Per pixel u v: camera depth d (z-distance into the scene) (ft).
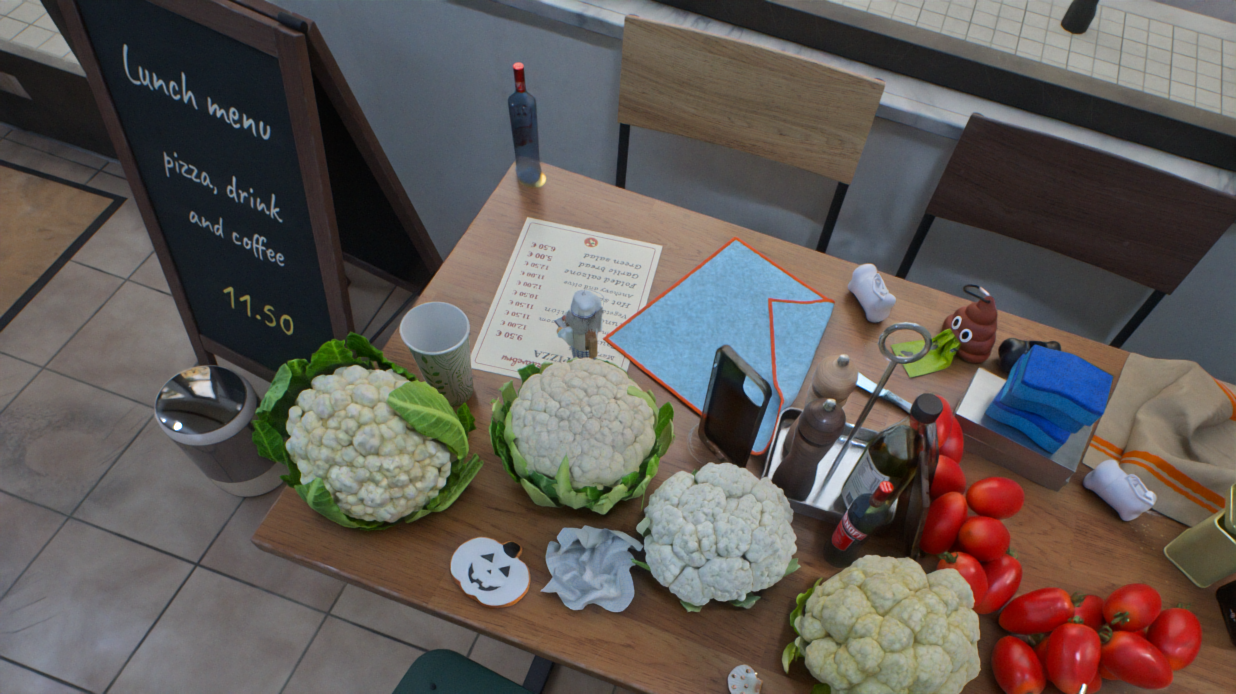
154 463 5.441
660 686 2.478
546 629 2.533
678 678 2.495
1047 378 2.633
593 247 3.321
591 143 4.842
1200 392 3.082
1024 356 2.789
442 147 5.294
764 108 4.027
